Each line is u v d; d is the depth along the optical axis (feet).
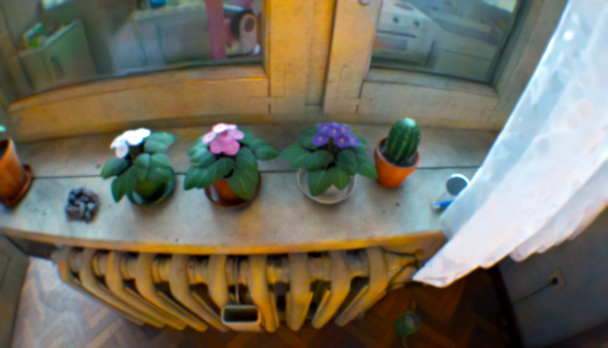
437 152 1.901
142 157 1.196
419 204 1.571
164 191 1.445
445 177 1.740
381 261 1.961
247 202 1.407
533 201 0.601
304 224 1.419
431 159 1.843
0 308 2.081
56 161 1.490
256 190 1.515
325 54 1.563
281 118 1.901
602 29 0.280
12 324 2.261
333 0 1.307
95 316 3.078
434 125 2.101
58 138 1.649
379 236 1.413
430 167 1.796
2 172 1.000
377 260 1.964
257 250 1.353
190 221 1.354
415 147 1.399
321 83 1.720
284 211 1.460
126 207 1.349
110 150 1.620
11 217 1.103
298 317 2.387
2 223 1.048
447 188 1.435
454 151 1.932
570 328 2.288
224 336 3.359
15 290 2.627
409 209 1.541
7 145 1.151
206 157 1.240
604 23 0.270
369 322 3.705
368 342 3.494
